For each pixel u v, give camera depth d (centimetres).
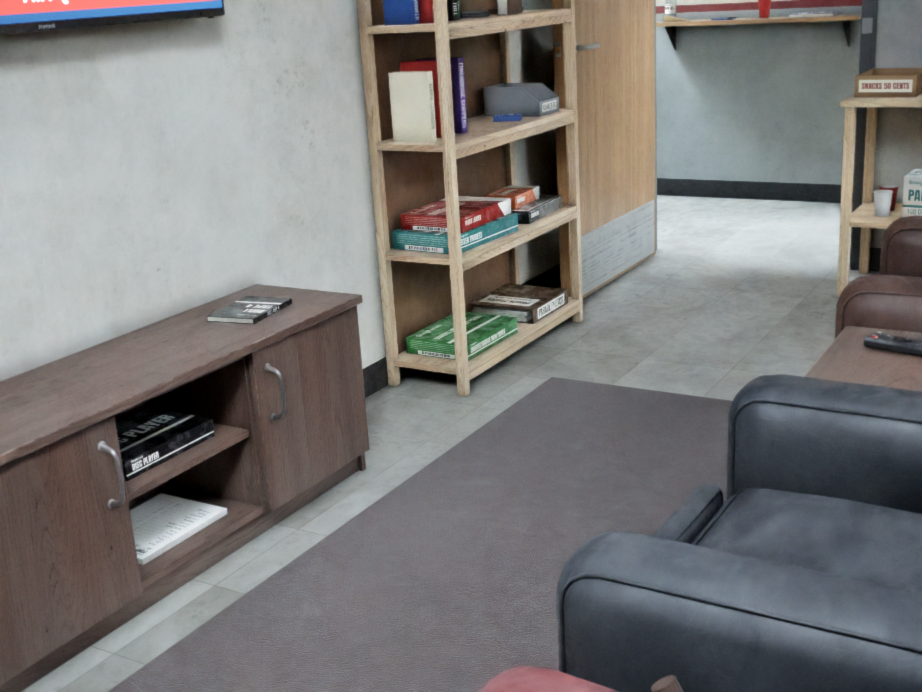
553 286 485.9
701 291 471.6
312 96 333.6
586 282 468.0
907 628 122.3
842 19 576.0
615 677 139.4
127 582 242.7
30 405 234.8
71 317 266.4
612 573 138.9
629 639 136.8
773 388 192.3
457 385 369.9
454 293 359.9
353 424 308.2
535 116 401.9
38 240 256.1
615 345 410.7
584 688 114.5
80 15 248.7
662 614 134.5
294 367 283.6
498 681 117.6
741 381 368.2
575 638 142.3
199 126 295.4
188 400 283.6
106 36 266.3
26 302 255.1
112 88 269.5
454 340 365.2
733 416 196.0
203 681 224.5
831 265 499.0
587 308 457.6
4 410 232.8
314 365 290.5
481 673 221.6
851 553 165.2
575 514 284.0
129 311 281.7
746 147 639.7
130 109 274.9
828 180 622.5
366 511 292.4
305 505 299.1
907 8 449.9
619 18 468.0
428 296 399.0
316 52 333.0
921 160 463.8
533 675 117.3
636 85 490.8
